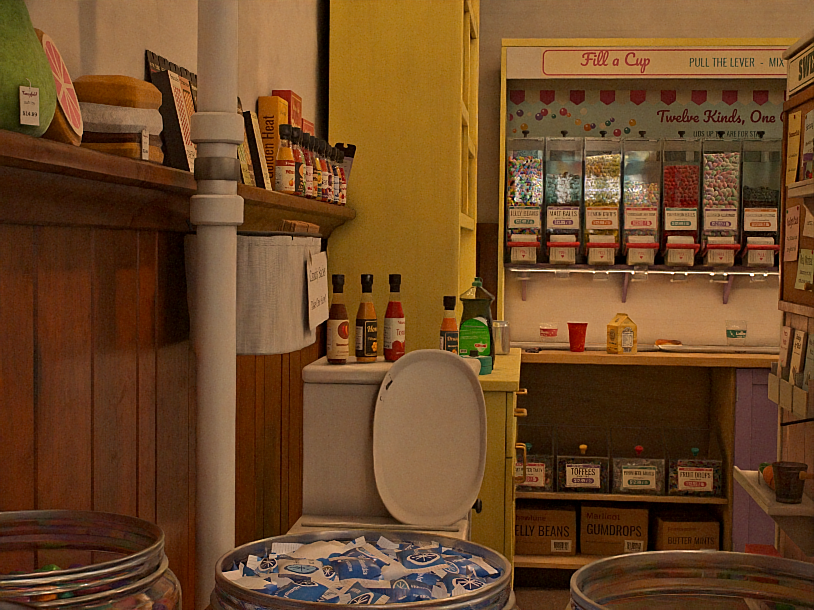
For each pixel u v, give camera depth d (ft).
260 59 8.739
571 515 15.150
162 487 6.277
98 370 5.318
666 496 14.737
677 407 16.285
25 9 4.023
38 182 4.151
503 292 15.847
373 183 11.025
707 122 16.039
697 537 14.901
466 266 14.357
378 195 11.026
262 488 8.690
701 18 16.213
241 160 7.359
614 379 16.348
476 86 14.254
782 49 14.929
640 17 16.288
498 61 16.491
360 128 11.014
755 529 14.484
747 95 15.975
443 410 8.183
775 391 10.615
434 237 10.994
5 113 3.868
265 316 6.156
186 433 6.707
